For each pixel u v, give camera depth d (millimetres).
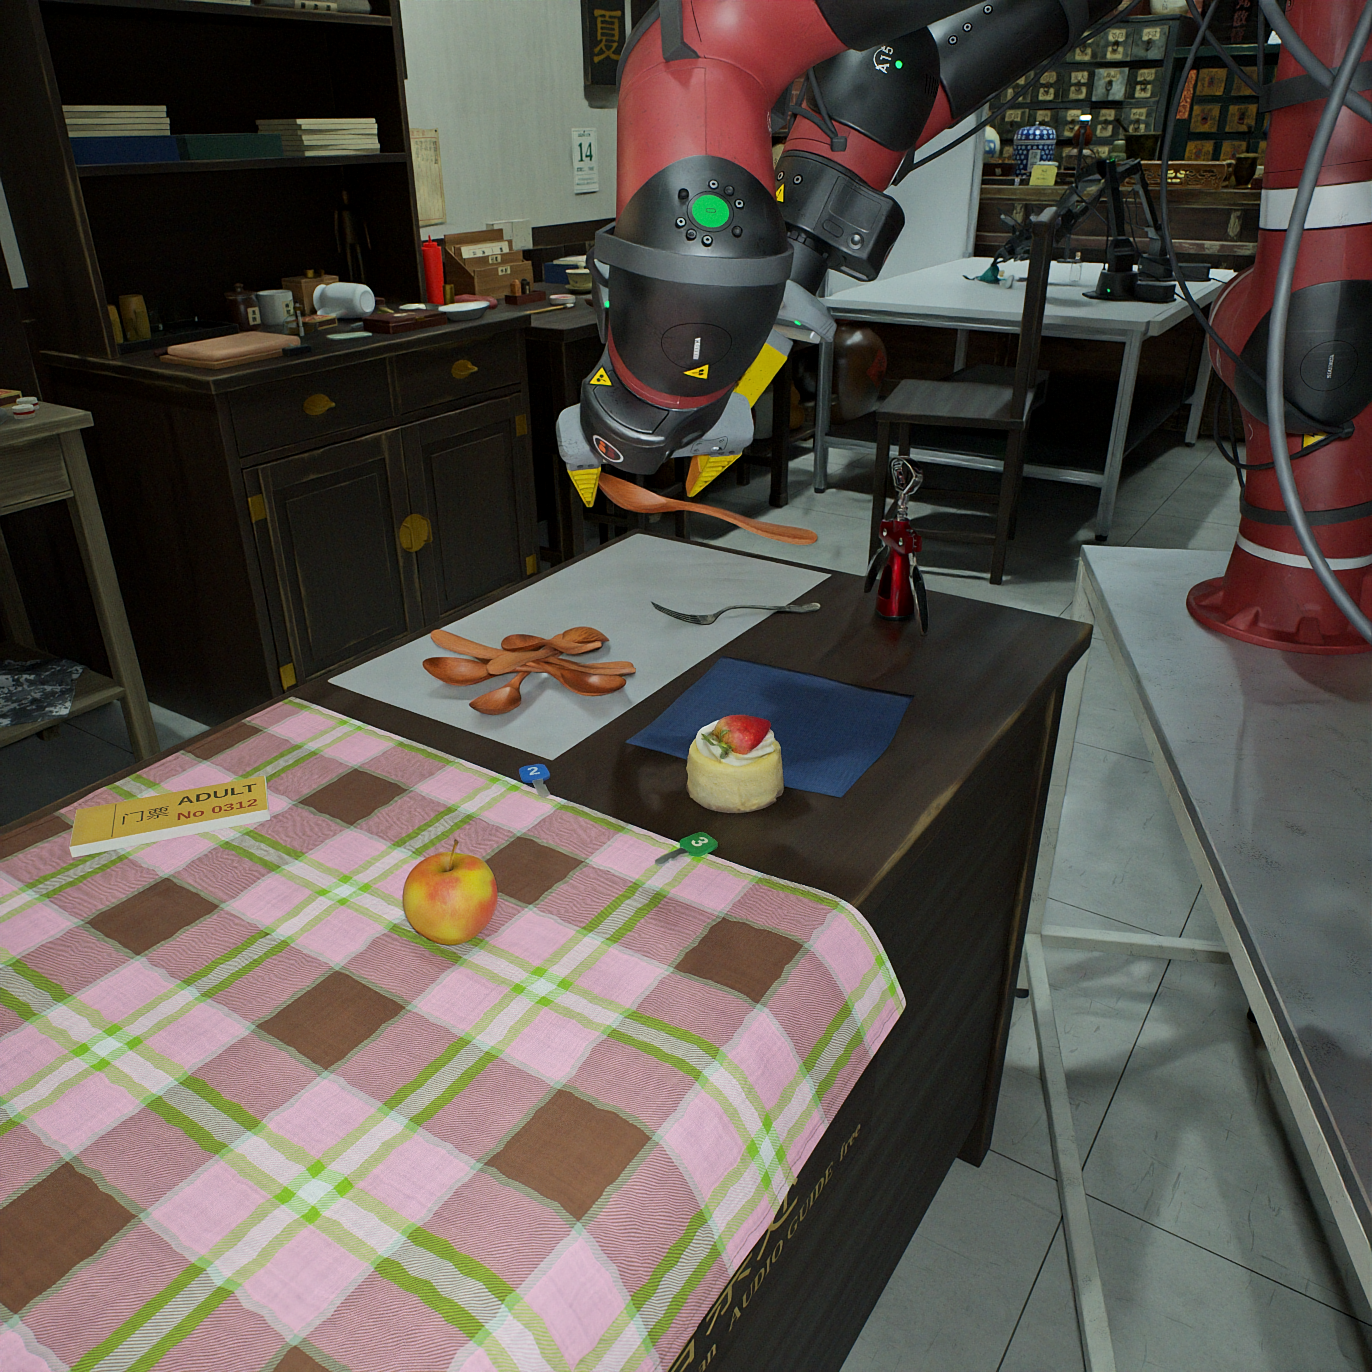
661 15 585
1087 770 2431
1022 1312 1331
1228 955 1701
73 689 2274
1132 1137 1557
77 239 2208
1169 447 4781
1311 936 775
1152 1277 1369
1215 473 4427
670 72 581
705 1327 795
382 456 2529
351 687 1079
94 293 2246
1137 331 3430
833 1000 717
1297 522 404
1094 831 2224
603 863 817
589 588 1301
